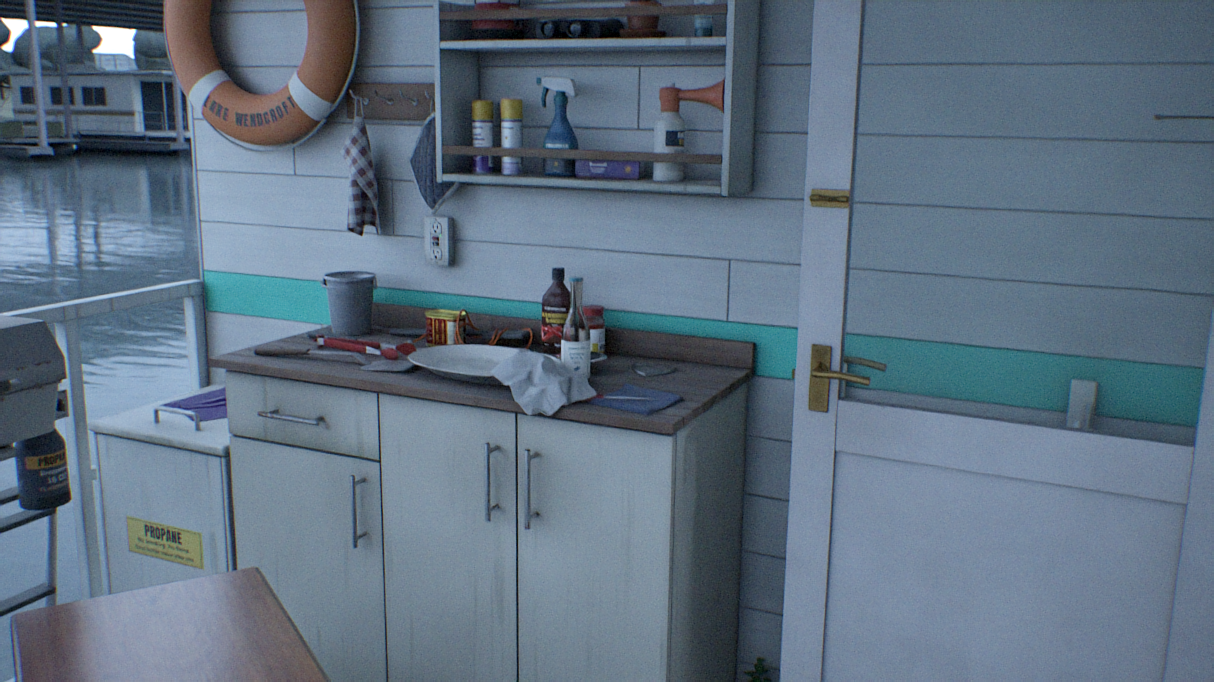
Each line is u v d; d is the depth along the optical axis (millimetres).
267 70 2906
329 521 2478
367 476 2405
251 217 3026
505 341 2624
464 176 2506
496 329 2643
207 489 2648
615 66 2485
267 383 2479
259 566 2600
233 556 2664
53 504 2312
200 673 1700
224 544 2659
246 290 3084
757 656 2613
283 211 2973
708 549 2336
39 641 1793
